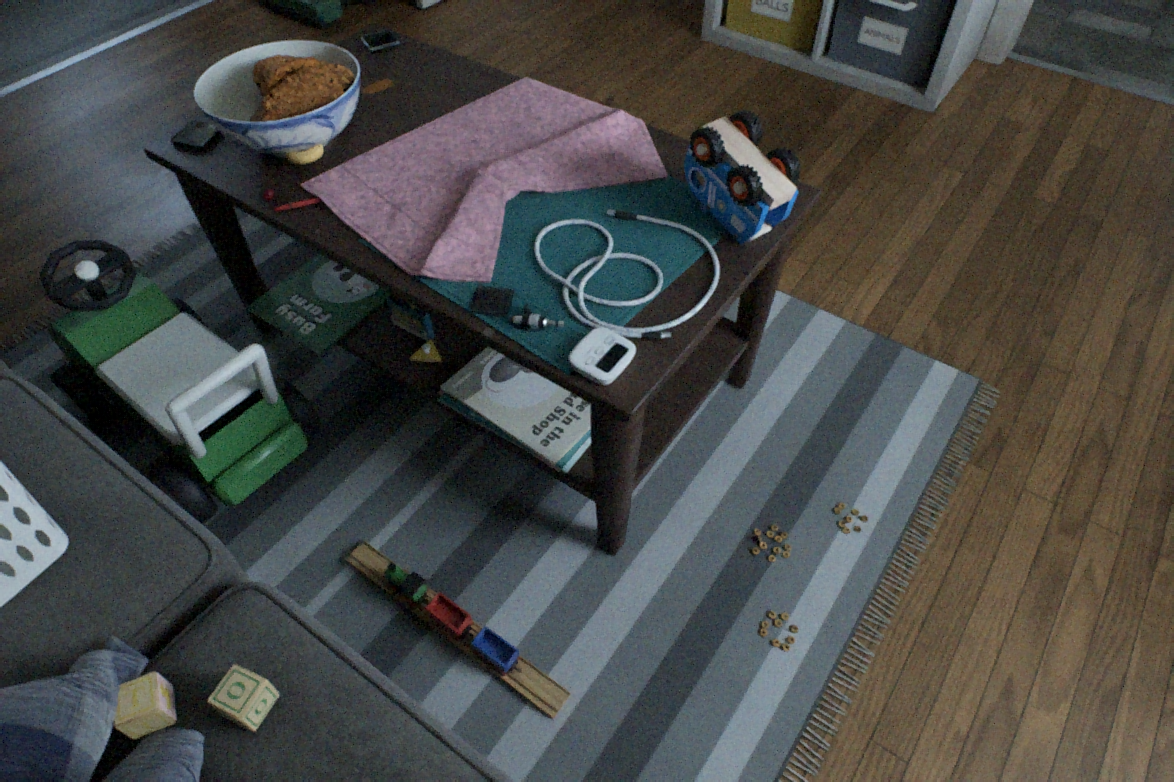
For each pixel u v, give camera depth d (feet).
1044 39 8.105
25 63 7.976
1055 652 3.917
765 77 7.618
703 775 3.550
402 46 4.990
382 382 5.094
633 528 4.381
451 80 4.704
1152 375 5.102
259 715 2.336
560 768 3.575
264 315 4.832
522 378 4.398
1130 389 5.026
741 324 4.620
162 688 2.341
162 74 7.781
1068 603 4.086
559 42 8.116
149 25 8.466
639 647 3.940
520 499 4.511
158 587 2.681
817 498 4.496
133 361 4.246
